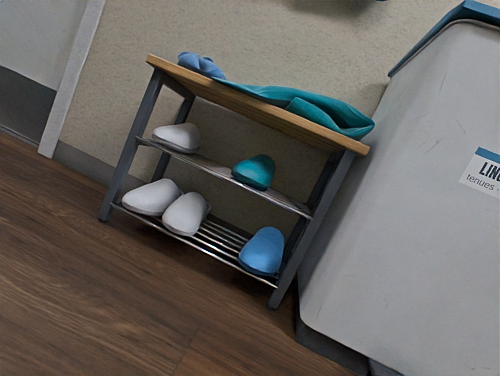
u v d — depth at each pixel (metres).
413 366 0.567
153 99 0.721
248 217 0.984
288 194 0.955
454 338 0.549
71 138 1.072
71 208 0.769
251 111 0.741
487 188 0.516
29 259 0.510
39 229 0.611
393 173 0.542
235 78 0.952
